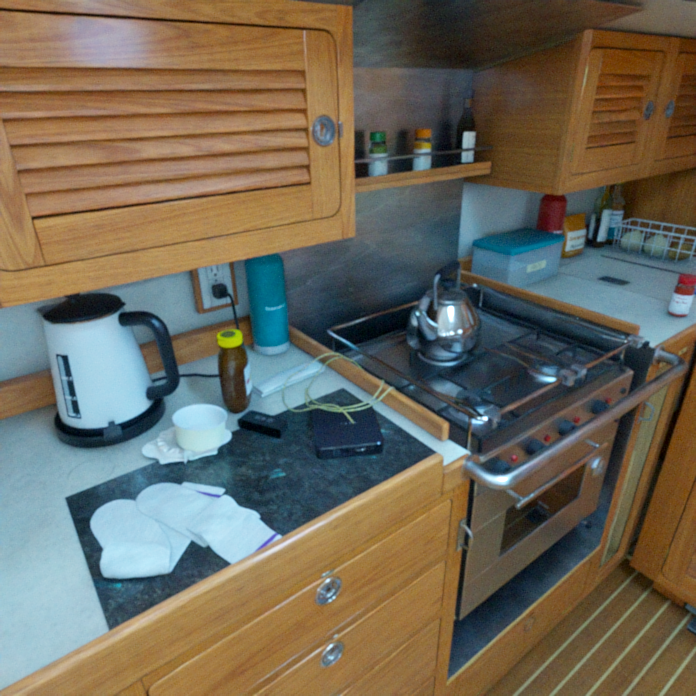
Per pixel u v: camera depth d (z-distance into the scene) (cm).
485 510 93.4
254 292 105.2
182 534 65.6
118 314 80.8
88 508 70.5
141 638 51.7
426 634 92.4
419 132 119.6
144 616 51.8
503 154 128.4
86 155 60.4
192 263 72.3
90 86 58.1
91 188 62.7
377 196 124.7
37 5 52.6
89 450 82.5
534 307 133.9
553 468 105.2
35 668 50.8
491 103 127.1
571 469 100.1
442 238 143.9
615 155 128.5
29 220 58.8
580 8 88.4
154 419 87.8
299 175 78.3
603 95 117.1
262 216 76.3
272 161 74.7
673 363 108.7
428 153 118.2
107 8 56.2
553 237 149.4
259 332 109.3
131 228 65.8
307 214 80.8
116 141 62.5
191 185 69.3
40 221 59.5
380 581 76.3
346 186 83.3
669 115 137.6
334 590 70.2
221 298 106.7
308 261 119.4
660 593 158.0
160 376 104.2
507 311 141.1
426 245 141.0
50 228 60.4
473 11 81.8
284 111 74.0
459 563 90.2
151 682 55.3
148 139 64.5
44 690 46.9
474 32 94.4
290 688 72.0
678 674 136.0
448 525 82.8
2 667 50.9
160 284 102.9
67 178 60.2
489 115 128.5
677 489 137.7
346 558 69.0
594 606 154.4
